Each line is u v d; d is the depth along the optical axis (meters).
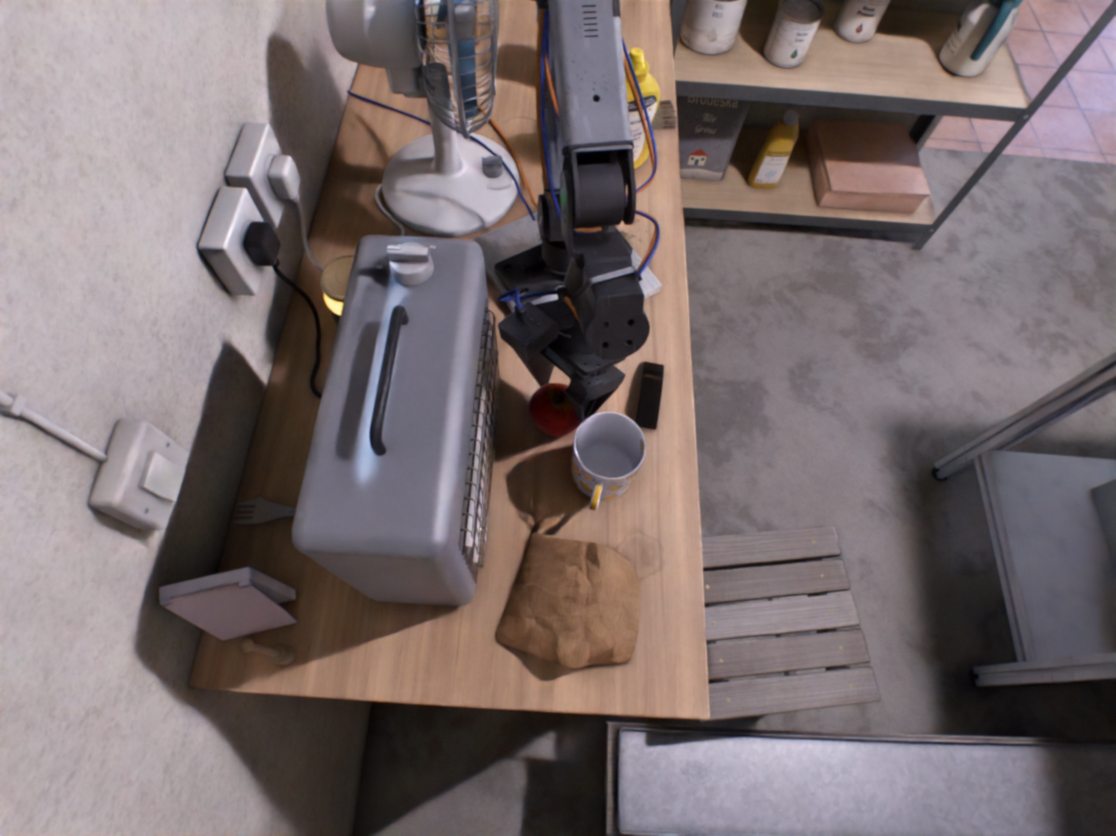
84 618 0.499
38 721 0.453
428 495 0.469
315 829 1.090
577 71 0.546
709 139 1.862
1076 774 1.147
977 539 1.649
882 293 1.988
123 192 0.517
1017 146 2.305
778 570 1.153
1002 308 1.978
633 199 0.556
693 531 0.741
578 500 0.754
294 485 0.752
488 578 0.711
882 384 1.845
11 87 0.399
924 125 2.072
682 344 0.852
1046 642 1.313
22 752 0.438
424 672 0.667
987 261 2.059
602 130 0.549
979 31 1.501
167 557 0.612
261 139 0.692
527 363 0.722
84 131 0.467
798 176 2.033
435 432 0.491
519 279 0.859
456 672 0.668
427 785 1.375
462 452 0.513
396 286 0.549
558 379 0.823
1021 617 1.349
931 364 1.879
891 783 1.137
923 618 1.558
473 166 0.934
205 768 0.702
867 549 1.630
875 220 1.964
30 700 0.445
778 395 1.819
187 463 0.639
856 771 1.144
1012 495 1.456
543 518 0.743
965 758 1.157
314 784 1.075
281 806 0.930
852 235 2.088
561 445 0.784
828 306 1.960
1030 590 1.361
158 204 0.565
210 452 0.683
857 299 1.975
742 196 1.987
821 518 1.663
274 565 0.710
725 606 1.123
